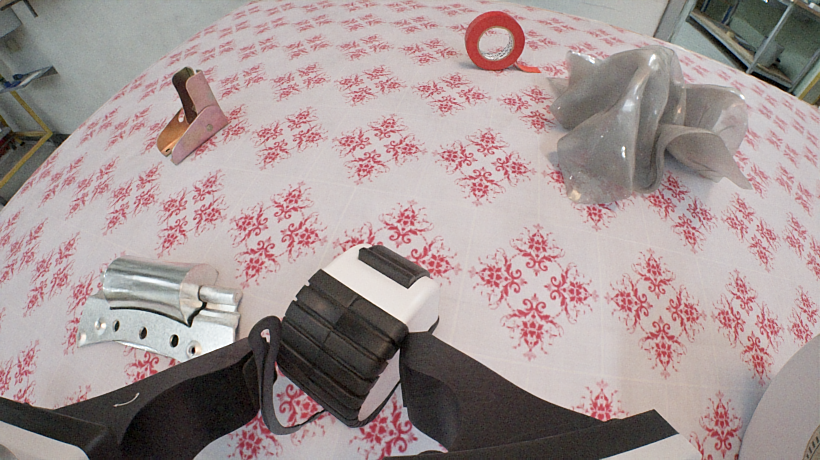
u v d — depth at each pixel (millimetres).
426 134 244
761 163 249
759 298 162
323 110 266
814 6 1384
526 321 160
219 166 228
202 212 201
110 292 141
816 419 77
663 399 133
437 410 73
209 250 183
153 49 859
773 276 171
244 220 197
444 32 372
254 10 488
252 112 270
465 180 216
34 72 949
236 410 78
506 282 173
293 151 235
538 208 203
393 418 134
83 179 230
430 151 233
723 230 195
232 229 193
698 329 153
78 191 220
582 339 154
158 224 196
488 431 50
